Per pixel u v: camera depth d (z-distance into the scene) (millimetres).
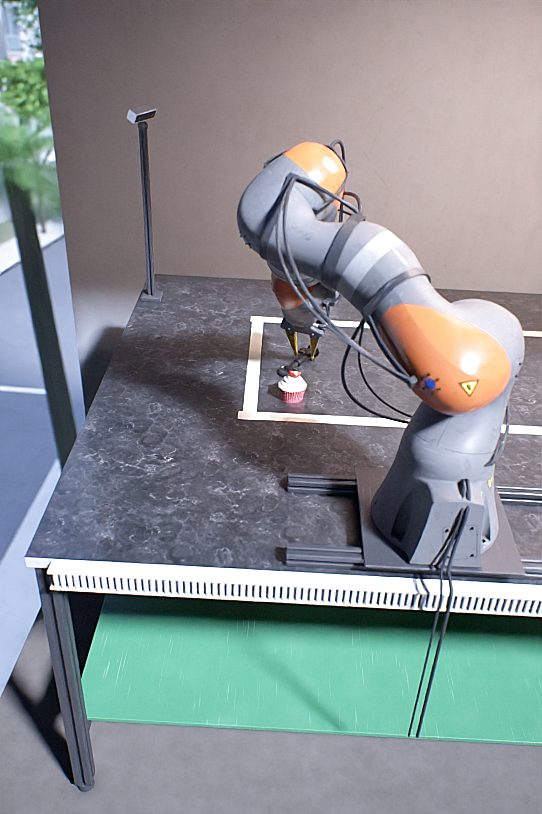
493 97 2291
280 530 1444
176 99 2371
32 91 30934
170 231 2610
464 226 2515
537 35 2191
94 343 2881
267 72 2306
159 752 1883
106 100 2390
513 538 1399
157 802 1777
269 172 1290
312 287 1662
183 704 1734
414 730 1702
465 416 1291
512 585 1352
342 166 1325
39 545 1384
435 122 2344
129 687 1766
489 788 1838
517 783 1852
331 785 1829
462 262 2584
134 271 2704
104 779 1819
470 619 1982
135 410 1772
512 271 2587
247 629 1924
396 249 1236
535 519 1501
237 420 1754
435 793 1822
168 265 2680
